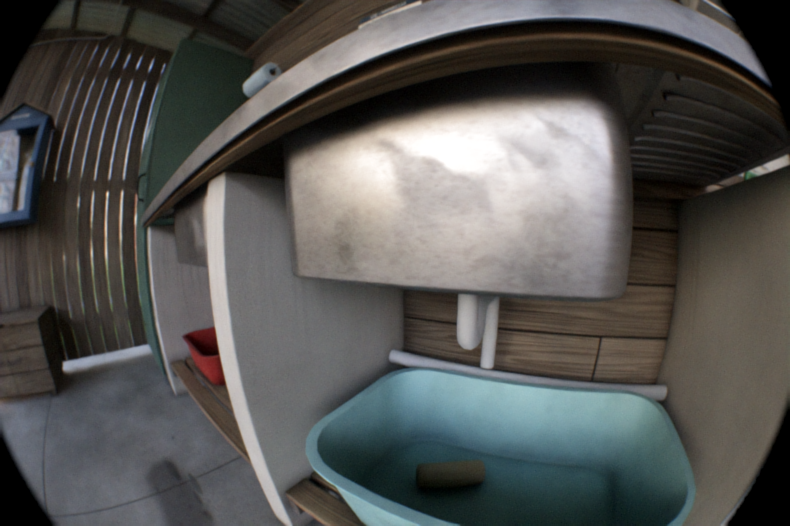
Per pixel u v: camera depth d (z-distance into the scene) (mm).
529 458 484
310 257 302
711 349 205
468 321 404
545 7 79
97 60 563
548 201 166
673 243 400
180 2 776
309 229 297
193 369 922
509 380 563
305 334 501
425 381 651
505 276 192
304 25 1022
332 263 284
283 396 448
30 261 455
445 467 451
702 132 129
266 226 418
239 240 375
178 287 999
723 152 125
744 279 125
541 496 357
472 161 191
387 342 765
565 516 279
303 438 483
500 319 685
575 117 142
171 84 874
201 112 1090
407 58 142
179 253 644
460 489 433
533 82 152
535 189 170
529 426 503
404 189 226
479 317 465
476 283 205
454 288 216
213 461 613
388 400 602
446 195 207
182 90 946
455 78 184
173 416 780
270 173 535
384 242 245
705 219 253
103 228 1023
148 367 1122
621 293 156
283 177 583
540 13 82
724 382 136
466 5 103
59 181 629
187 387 767
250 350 393
